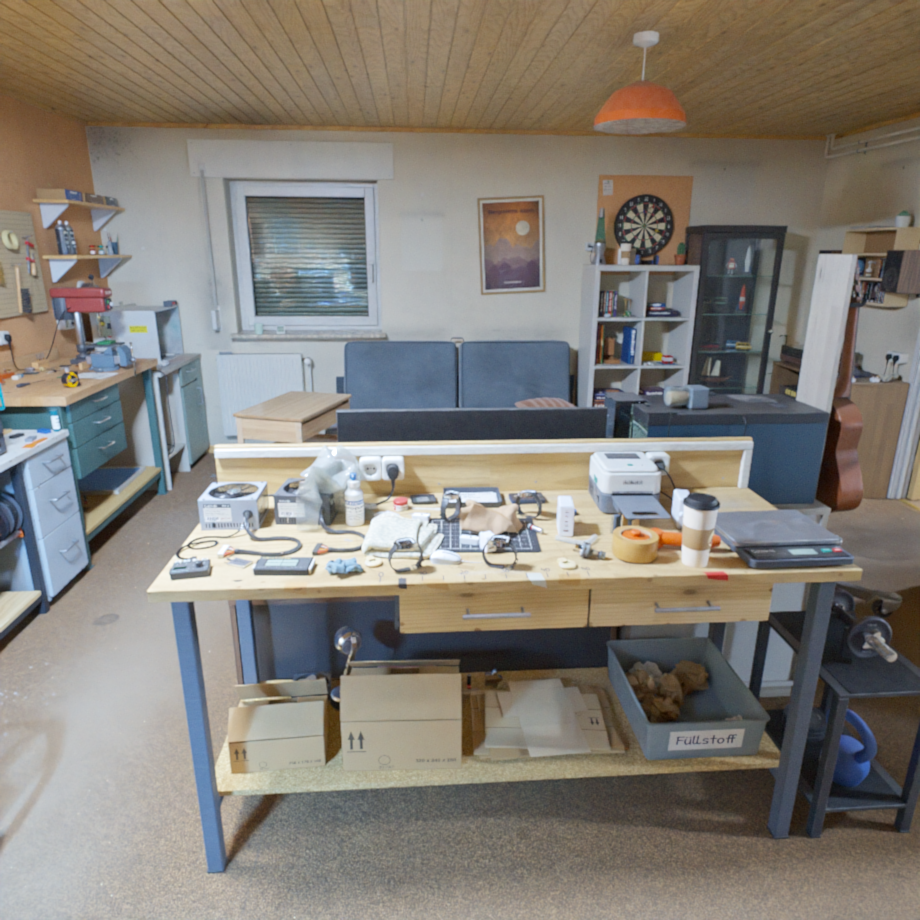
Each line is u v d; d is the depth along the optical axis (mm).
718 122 4476
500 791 2010
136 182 4724
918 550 3659
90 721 2296
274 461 1980
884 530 3920
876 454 4340
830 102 3860
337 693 2045
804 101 3837
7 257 3649
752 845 1833
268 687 1893
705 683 2116
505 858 1789
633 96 2622
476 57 3006
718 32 2660
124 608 3018
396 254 4998
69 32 2693
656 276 5190
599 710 2008
